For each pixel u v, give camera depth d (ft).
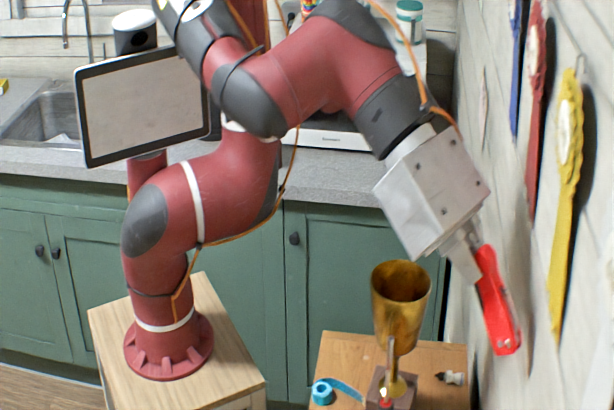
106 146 3.863
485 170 4.498
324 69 2.610
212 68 2.725
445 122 7.561
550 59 2.543
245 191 4.028
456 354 4.214
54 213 7.253
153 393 4.344
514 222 3.238
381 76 2.590
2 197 7.300
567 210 2.048
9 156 6.988
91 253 7.424
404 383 3.755
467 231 2.640
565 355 2.061
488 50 4.589
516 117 3.327
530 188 2.788
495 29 4.243
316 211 6.702
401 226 2.557
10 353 8.678
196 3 2.872
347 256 6.890
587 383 1.719
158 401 4.290
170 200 3.843
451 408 3.855
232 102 2.650
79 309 7.815
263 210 4.143
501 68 3.926
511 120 3.416
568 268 2.115
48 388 8.540
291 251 6.940
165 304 4.318
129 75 3.779
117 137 3.879
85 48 8.557
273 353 7.539
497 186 3.891
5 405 8.225
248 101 2.592
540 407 2.341
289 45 2.623
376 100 2.585
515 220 3.212
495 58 4.214
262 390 4.486
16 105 8.070
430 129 2.624
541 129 2.684
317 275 7.042
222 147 4.086
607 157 1.739
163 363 4.460
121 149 3.920
